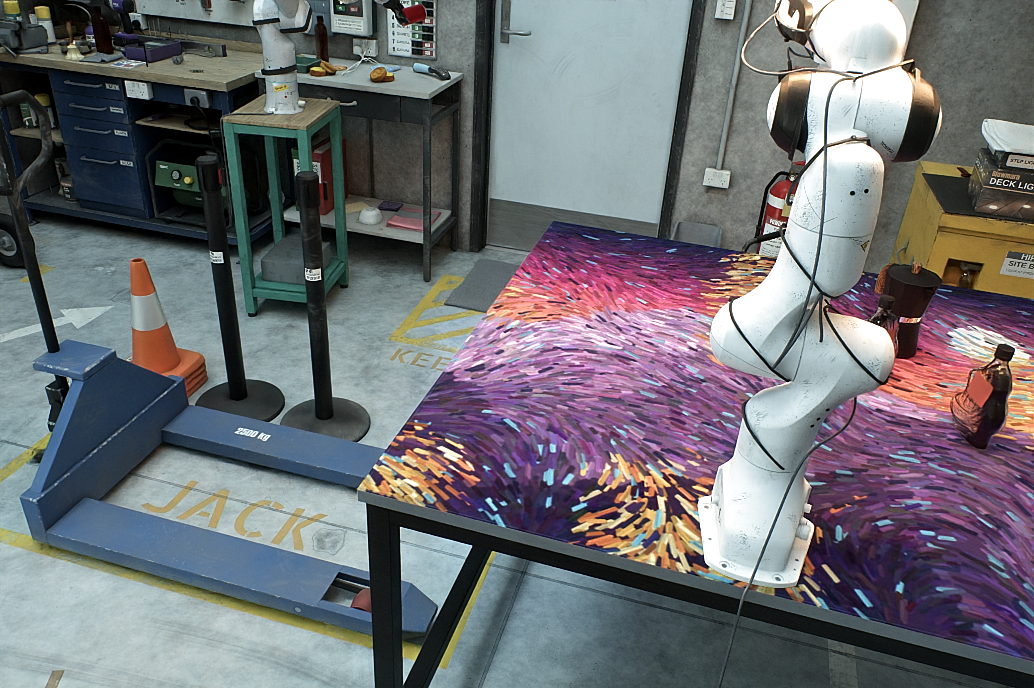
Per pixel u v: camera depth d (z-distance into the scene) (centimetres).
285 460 273.0
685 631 230.4
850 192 105.1
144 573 238.3
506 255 441.5
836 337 116.1
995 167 271.3
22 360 330.2
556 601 237.3
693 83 372.2
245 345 348.9
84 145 409.6
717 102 373.1
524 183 427.8
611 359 180.7
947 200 286.1
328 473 270.3
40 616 223.4
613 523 135.8
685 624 232.6
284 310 376.8
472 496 139.7
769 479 127.8
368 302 387.7
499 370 174.4
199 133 415.3
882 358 115.2
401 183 436.4
